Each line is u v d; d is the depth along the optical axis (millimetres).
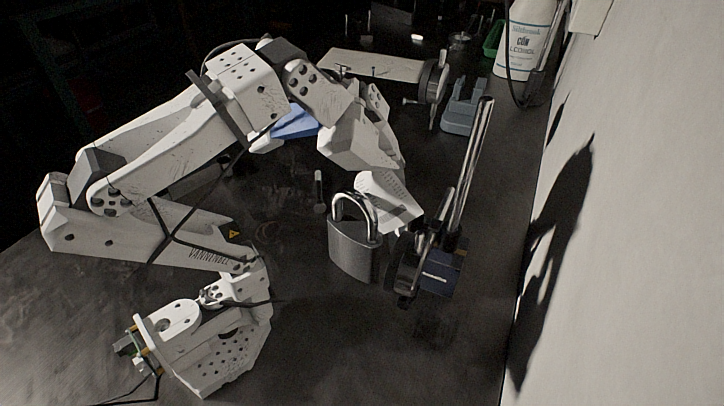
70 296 441
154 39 2284
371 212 391
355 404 363
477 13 1192
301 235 515
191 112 242
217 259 298
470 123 687
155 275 464
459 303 444
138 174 224
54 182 239
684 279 137
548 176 518
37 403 359
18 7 1220
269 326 408
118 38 2263
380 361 393
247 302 369
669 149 182
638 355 151
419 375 384
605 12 466
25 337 405
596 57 450
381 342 408
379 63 909
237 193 573
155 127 251
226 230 329
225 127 241
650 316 151
